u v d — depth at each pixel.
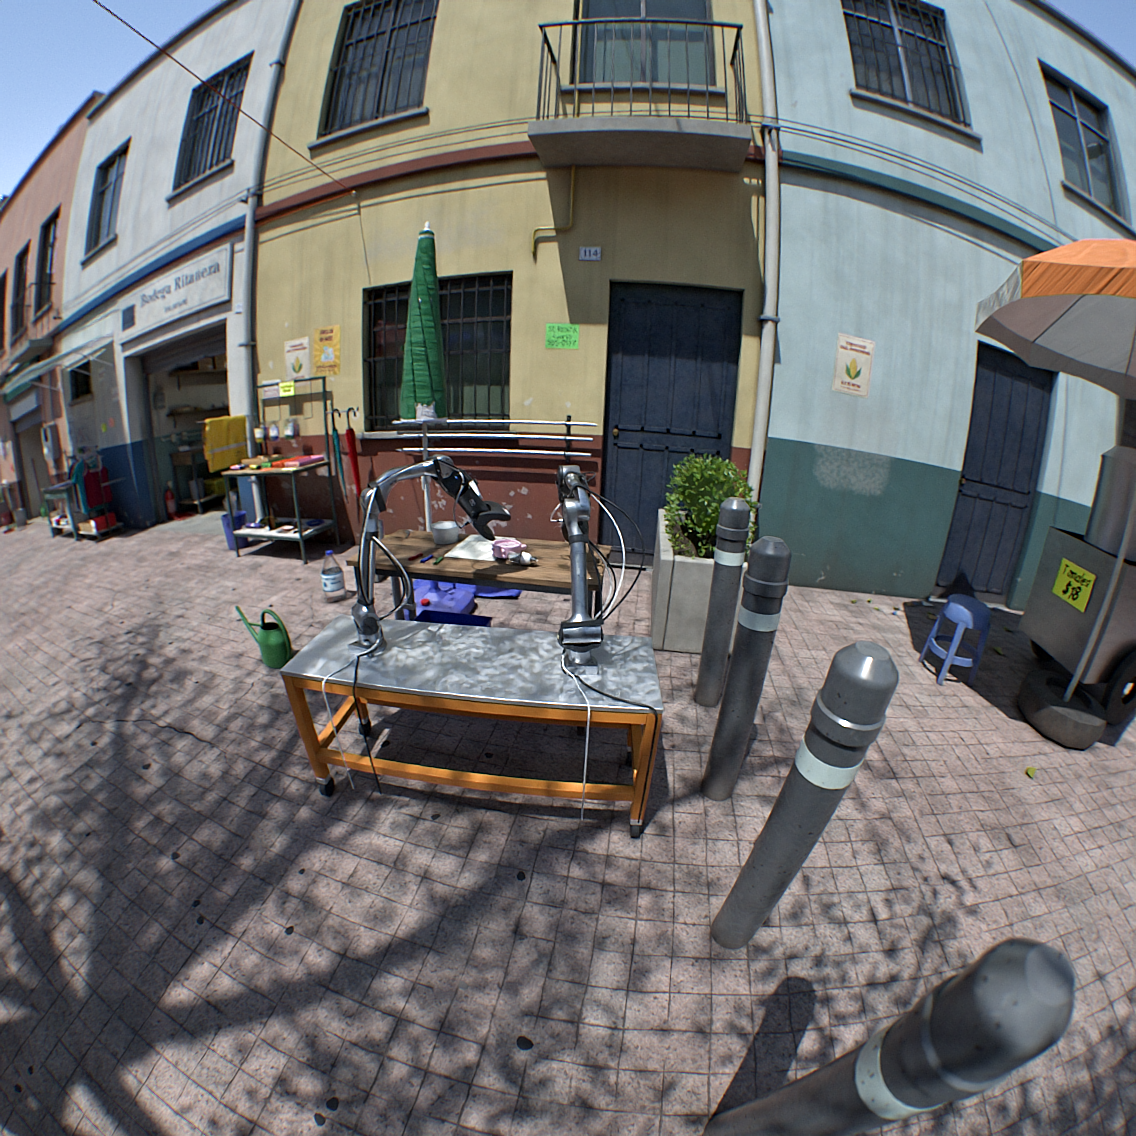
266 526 3.604
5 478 5.053
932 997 0.238
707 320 2.861
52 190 2.600
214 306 3.225
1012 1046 0.128
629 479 3.385
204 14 1.580
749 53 1.868
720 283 2.679
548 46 1.922
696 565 2.226
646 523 3.487
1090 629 1.528
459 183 2.633
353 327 3.171
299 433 3.588
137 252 3.040
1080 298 1.288
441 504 3.621
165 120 2.329
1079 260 0.782
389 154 2.566
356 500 3.736
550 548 1.864
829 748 0.670
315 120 2.439
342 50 2.172
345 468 3.641
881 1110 0.206
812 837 0.745
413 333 2.041
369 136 2.503
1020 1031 0.131
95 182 2.645
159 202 2.787
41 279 3.369
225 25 1.788
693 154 2.179
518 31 2.013
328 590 2.757
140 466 4.216
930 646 2.196
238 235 2.926
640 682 1.241
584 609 1.267
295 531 3.402
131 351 3.525
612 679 1.252
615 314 2.952
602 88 2.168
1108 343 1.360
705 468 2.570
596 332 2.952
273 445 3.674
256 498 3.791
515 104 2.321
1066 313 1.455
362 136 2.504
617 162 2.401
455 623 2.090
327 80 2.267
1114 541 1.436
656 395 3.124
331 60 2.166
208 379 5.157
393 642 1.377
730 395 3.031
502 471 3.439
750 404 2.957
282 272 3.043
